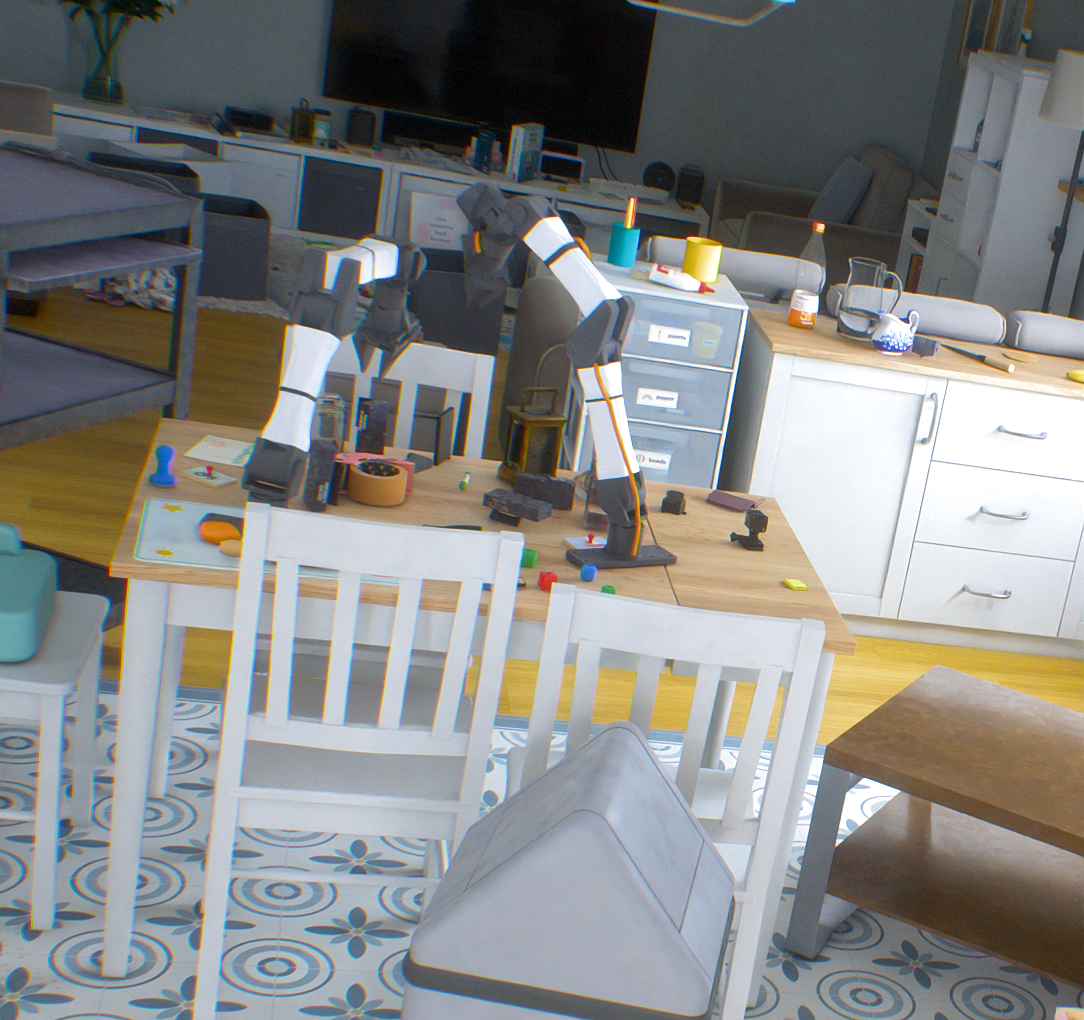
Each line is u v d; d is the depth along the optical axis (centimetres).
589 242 938.5
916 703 410.0
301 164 896.9
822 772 381.4
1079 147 696.2
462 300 763.7
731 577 363.6
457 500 371.2
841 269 887.1
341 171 901.2
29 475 552.0
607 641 292.6
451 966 243.3
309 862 387.1
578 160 951.8
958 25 975.4
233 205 797.0
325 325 329.8
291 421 328.5
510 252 353.7
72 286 747.4
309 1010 340.6
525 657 336.6
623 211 947.4
